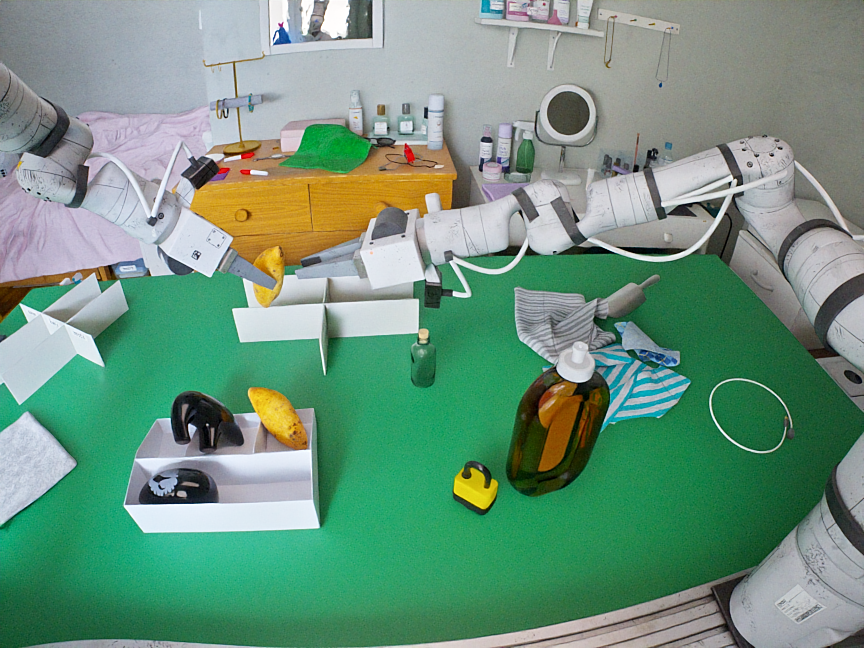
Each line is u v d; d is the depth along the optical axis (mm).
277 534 577
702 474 656
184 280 1052
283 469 624
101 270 2386
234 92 1490
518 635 445
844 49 1277
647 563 546
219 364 831
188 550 541
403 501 630
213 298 995
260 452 644
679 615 447
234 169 1345
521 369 845
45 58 2735
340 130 1413
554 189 652
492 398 788
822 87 1366
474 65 1522
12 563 487
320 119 1588
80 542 520
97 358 799
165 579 502
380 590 525
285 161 1371
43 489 568
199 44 2887
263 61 1441
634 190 601
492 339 909
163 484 531
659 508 614
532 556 565
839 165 1341
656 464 677
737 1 1375
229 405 754
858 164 1268
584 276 1100
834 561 315
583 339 891
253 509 549
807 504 591
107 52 2784
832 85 1328
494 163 1604
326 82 1513
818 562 329
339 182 1303
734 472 654
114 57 2815
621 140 1709
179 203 592
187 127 2699
